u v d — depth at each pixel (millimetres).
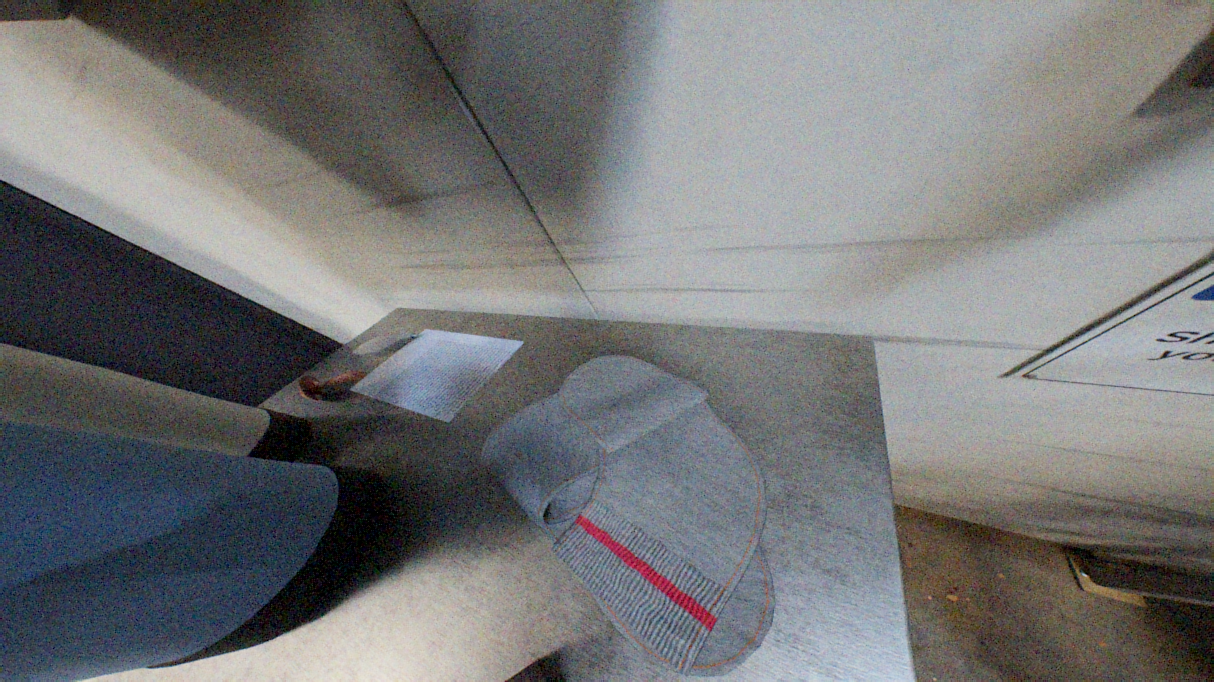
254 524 160
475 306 440
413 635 162
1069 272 168
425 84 179
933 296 206
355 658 160
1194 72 102
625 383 249
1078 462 341
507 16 141
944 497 600
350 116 214
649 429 205
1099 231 148
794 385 216
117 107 278
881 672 117
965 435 360
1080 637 562
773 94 138
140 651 134
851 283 216
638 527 170
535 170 209
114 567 121
